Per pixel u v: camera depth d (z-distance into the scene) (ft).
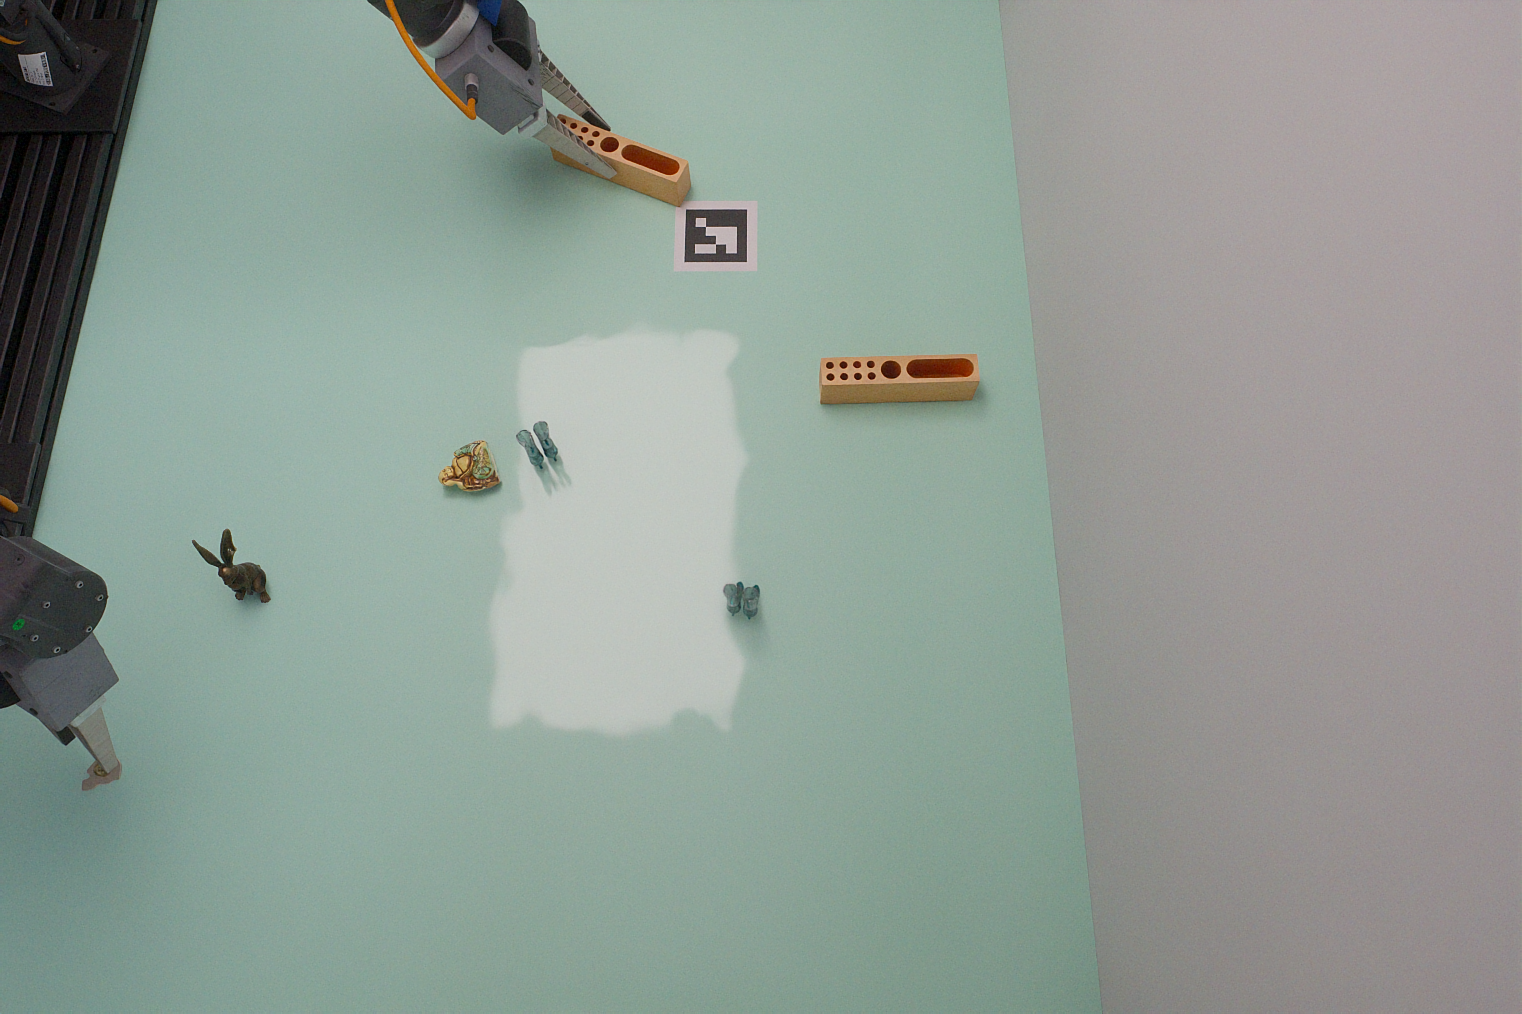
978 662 2.986
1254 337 1.825
